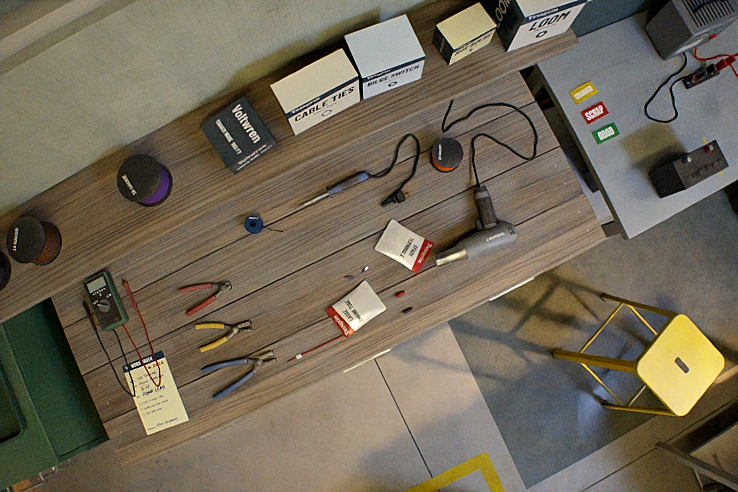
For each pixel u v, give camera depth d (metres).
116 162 1.001
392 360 2.332
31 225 0.930
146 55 0.767
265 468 2.290
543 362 2.330
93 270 0.984
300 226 1.534
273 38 0.900
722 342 2.335
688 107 1.630
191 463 2.291
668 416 2.306
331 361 1.502
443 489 2.282
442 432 2.304
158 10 0.682
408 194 1.533
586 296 2.355
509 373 2.326
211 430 1.485
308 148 1.002
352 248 1.529
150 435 1.482
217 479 2.285
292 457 2.295
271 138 0.955
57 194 0.996
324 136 1.004
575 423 2.306
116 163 1.001
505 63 1.017
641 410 1.931
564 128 2.217
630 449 2.294
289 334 1.509
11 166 0.851
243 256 1.527
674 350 1.691
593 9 1.456
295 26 0.895
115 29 0.673
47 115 0.774
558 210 1.539
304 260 1.526
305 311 1.514
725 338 2.337
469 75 1.015
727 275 2.363
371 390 2.321
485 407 2.314
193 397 1.492
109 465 2.287
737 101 1.633
